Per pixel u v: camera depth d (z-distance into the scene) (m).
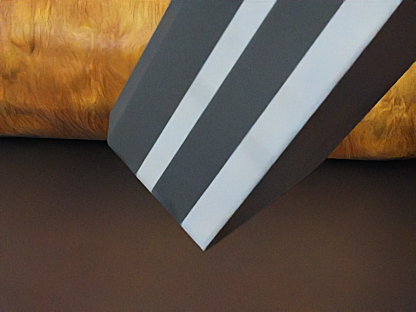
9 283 0.151
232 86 0.077
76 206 0.174
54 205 0.175
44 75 0.184
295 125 0.074
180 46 0.078
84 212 0.172
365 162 0.182
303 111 0.073
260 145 0.077
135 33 0.178
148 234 0.163
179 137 0.083
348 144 0.178
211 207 0.084
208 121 0.080
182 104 0.081
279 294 0.143
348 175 0.178
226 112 0.078
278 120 0.075
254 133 0.077
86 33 0.180
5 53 0.184
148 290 0.147
